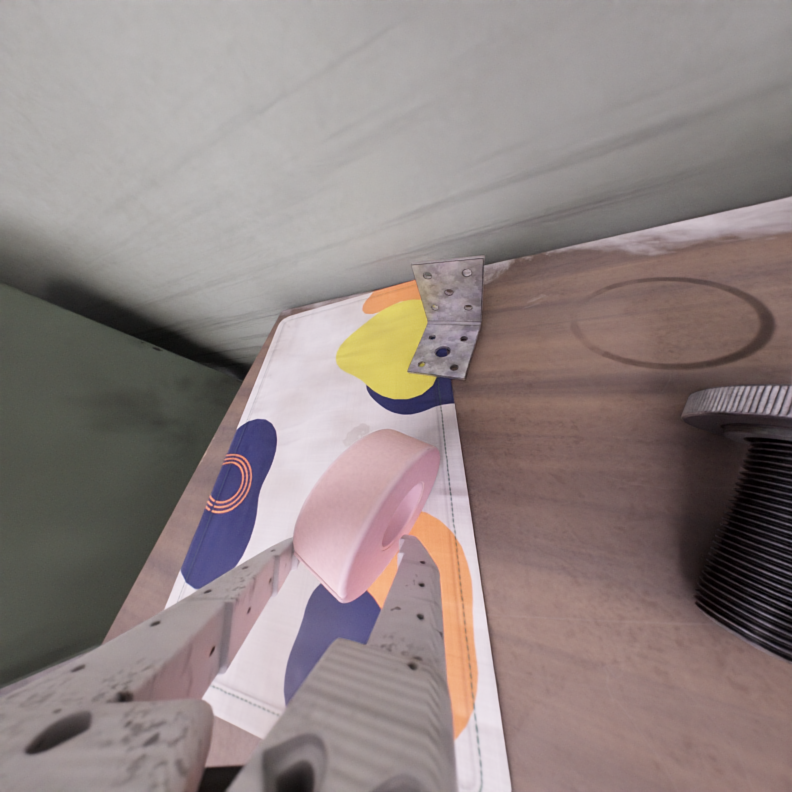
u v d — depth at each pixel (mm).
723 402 75
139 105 134
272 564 70
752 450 76
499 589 95
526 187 153
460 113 125
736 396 72
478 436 129
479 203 164
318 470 152
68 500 255
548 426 119
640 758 67
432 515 115
